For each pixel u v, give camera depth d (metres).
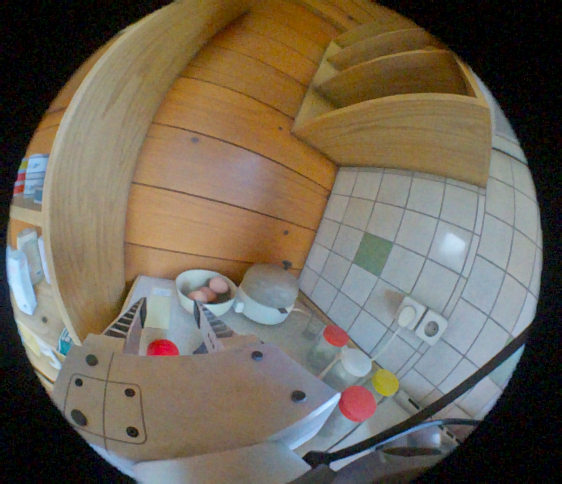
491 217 0.115
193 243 0.443
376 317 0.366
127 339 0.055
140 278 0.374
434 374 0.171
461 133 0.085
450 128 0.098
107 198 0.196
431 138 0.159
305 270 0.654
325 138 0.392
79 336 0.100
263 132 0.403
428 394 0.156
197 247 0.453
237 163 0.413
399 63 0.108
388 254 0.372
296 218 0.570
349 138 0.338
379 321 0.357
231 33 0.169
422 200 0.291
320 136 0.391
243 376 0.053
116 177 0.207
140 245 0.368
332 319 0.493
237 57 0.245
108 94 0.056
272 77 0.323
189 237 0.431
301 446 0.120
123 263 0.345
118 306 0.304
